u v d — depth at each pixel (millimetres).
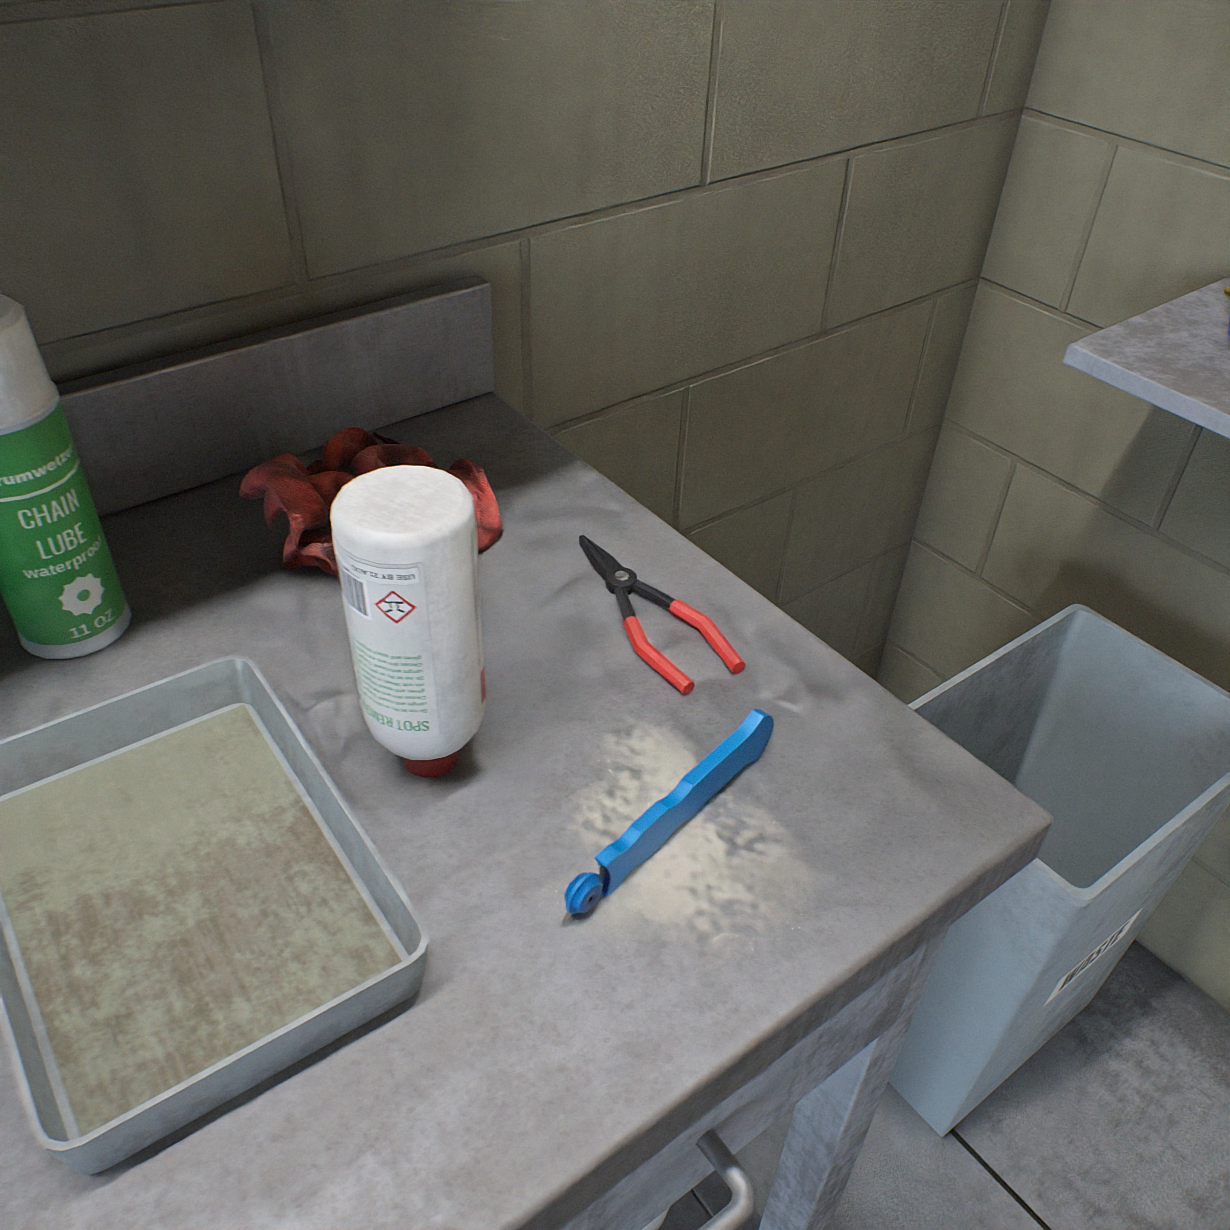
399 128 813
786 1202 932
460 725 571
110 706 602
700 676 682
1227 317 1065
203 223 763
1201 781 1249
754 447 1289
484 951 528
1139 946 1580
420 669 533
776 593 1496
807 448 1356
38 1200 436
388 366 872
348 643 696
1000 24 1154
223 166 751
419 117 818
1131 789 1331
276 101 749
